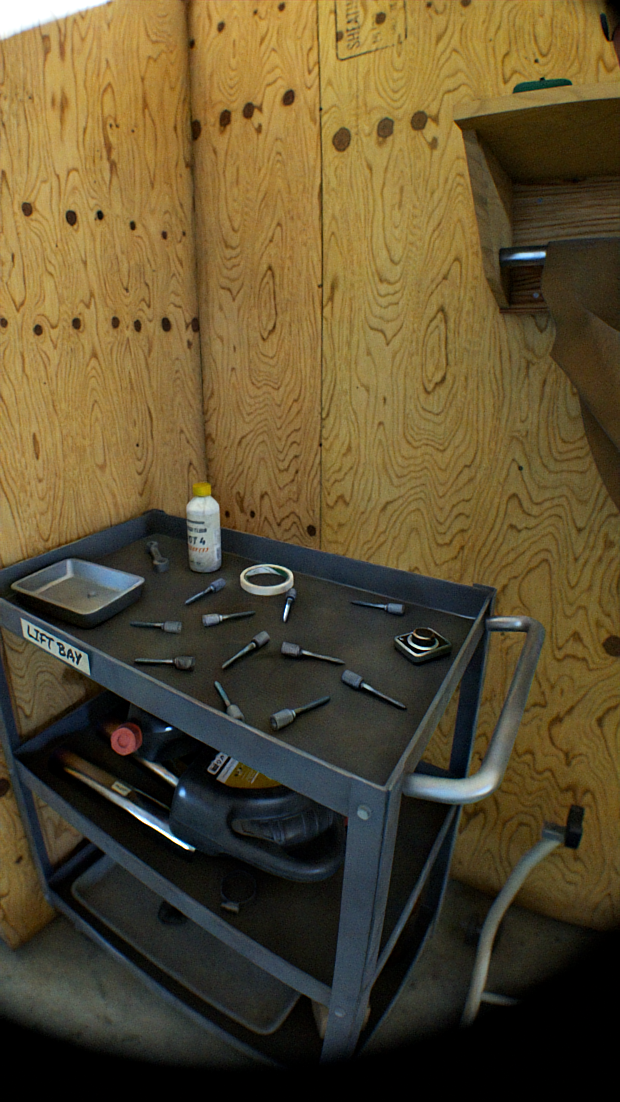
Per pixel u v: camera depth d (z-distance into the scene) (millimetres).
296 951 626
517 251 718
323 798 471
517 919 1042
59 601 872
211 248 1200
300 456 1176
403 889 706
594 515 846
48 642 715
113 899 1036
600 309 675
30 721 1001
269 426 1210
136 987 948
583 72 704
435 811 840
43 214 897
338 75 936
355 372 1055
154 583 938
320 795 473
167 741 850
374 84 901
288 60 985
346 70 924
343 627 777
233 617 803
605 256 646
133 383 1121
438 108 849
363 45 894
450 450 974
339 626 780
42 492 971
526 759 1000
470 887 1144
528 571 932
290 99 1004
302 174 1028
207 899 706
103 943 914
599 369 655
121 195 1030
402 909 675
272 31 989
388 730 564
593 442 711
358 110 931
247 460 1270
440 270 914
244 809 719
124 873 1100
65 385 984
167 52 1066
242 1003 820
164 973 881
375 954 504
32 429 938
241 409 1248
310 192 1027
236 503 1321
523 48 744
